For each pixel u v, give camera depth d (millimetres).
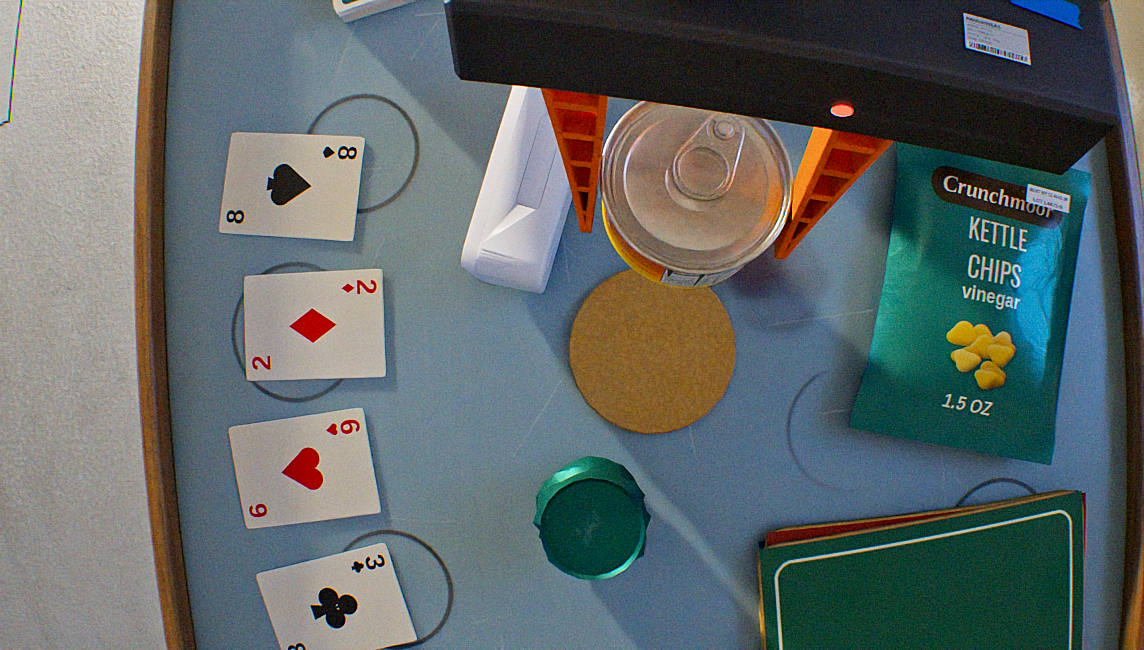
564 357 544
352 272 543
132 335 1260
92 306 1262
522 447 542
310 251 545
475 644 538
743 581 540
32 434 1254
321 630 536
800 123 171
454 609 538
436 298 544
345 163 546
